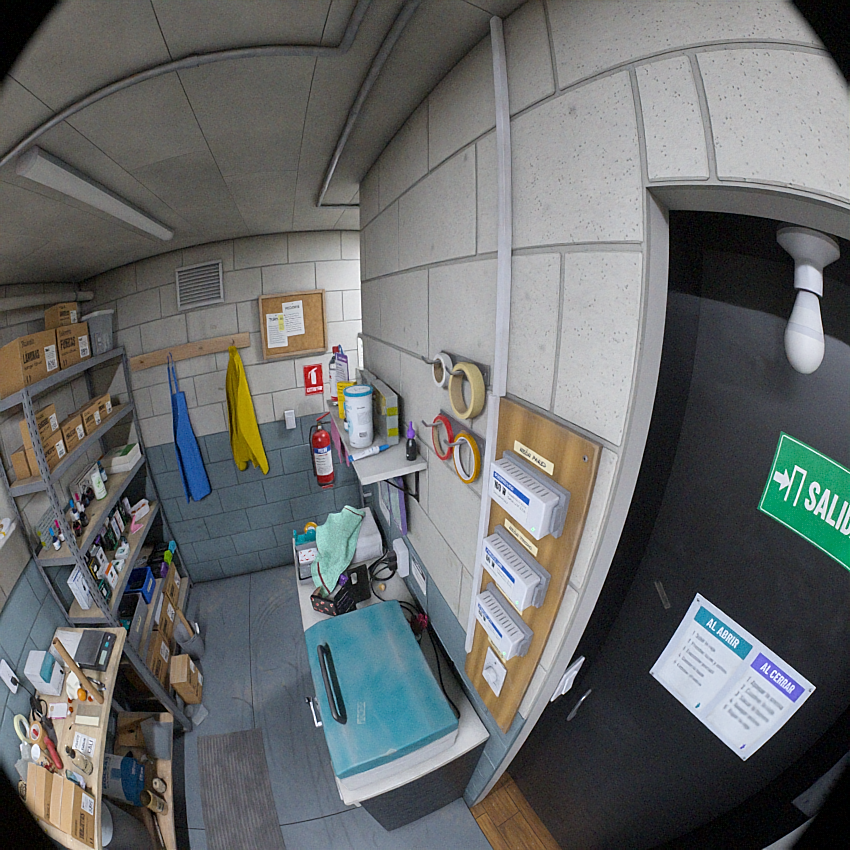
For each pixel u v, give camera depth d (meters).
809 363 0.132
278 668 1.618
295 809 0.855
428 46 0.367
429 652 0.935
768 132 0.070
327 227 1.842
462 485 0.666
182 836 0.445
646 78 0.155
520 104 0.321
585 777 0.612
